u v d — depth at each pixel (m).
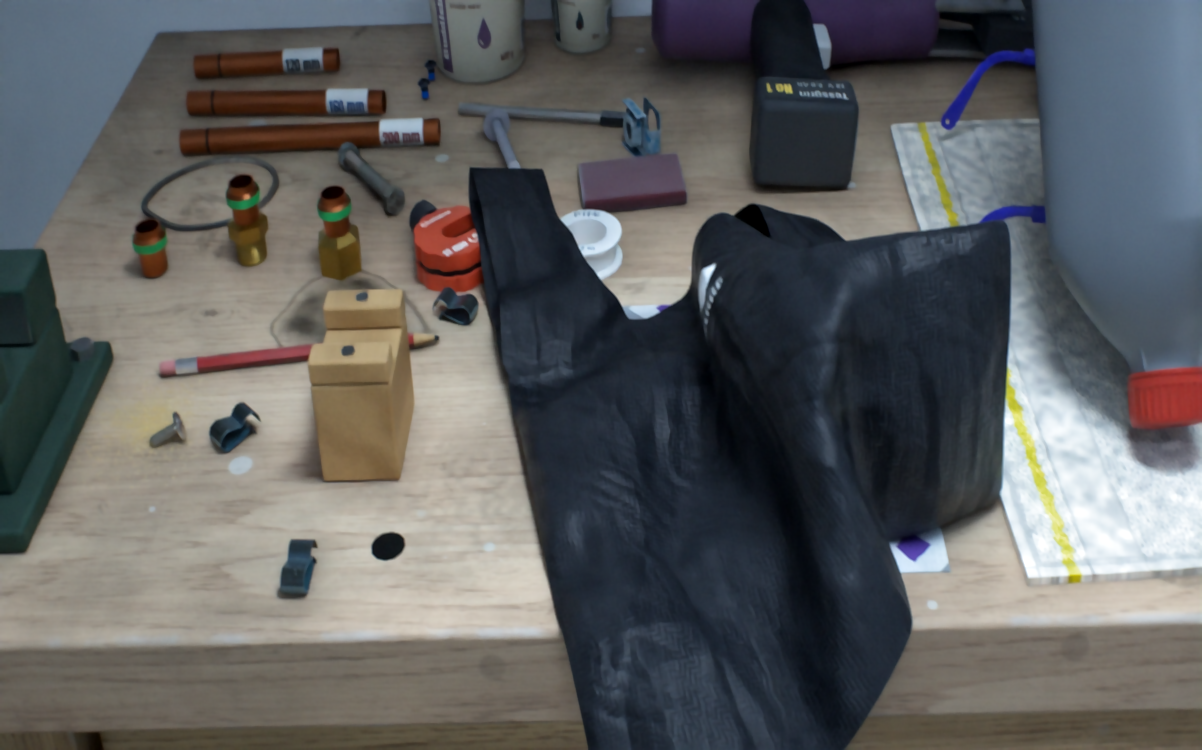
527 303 0.870
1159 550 0.730
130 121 1.124
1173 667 0.715
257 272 0.959
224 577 0.748
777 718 0.677
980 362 0.716
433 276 0.930
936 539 0.747
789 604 0.700
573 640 0.696
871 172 1.024
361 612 0.726
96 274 0.965
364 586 0.739
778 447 0.708
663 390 0.809
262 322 0.916
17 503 0.777
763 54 1.052
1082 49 0.769
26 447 0.795
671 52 1.119
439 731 0.817
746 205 0.923
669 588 0.711
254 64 1.166
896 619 0.663
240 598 0.736
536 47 1.193
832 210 0.989
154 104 1.144
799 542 0.692
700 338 0.862
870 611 0.659
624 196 0.994
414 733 0.818
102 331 0.916
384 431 0.785
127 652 0.721
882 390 0.708
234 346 0.898
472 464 0.807
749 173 1.030
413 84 1.152
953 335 0.708
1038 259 0.926
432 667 0.722
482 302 0.923
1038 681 0.720
